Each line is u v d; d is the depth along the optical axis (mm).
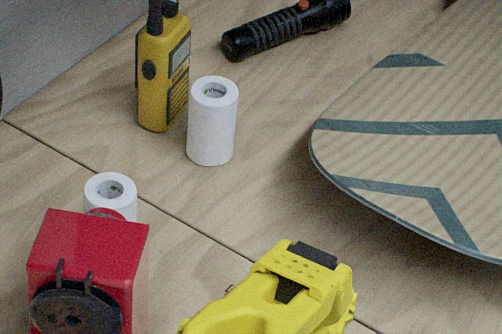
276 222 1183
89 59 1315
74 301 950
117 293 958
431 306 1131
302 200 1205
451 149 1189
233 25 1374
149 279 1123
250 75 1321
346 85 1323
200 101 1172
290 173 1228
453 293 1143
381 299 1131
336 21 1366
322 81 1324
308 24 1351
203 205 1190
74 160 1219
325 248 1167
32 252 961
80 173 1204
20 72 1244
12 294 1099
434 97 1239
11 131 1234
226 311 795
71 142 1231
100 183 1091
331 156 1137
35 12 1218
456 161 1177
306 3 1347
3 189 1181
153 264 1136
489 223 1108
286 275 833
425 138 1196
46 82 1290
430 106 1230
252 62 1335
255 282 831
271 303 851
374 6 1418
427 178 1147
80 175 1202
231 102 1175
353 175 1117
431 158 1174
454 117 1222
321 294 828
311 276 839
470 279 1156
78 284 954
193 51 1339
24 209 1167
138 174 1210
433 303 1133
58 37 1270
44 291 965
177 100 1236
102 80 1295
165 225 1169
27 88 1267
